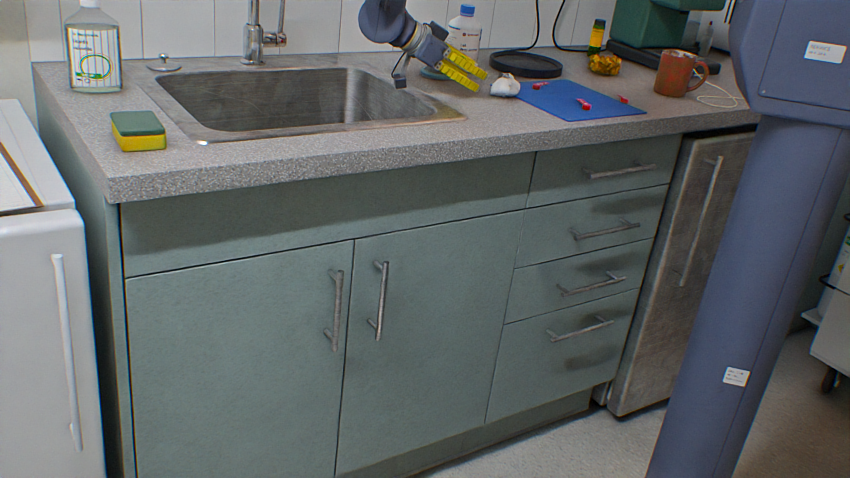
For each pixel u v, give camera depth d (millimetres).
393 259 1466
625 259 1879
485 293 1653
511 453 2005
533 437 2071
